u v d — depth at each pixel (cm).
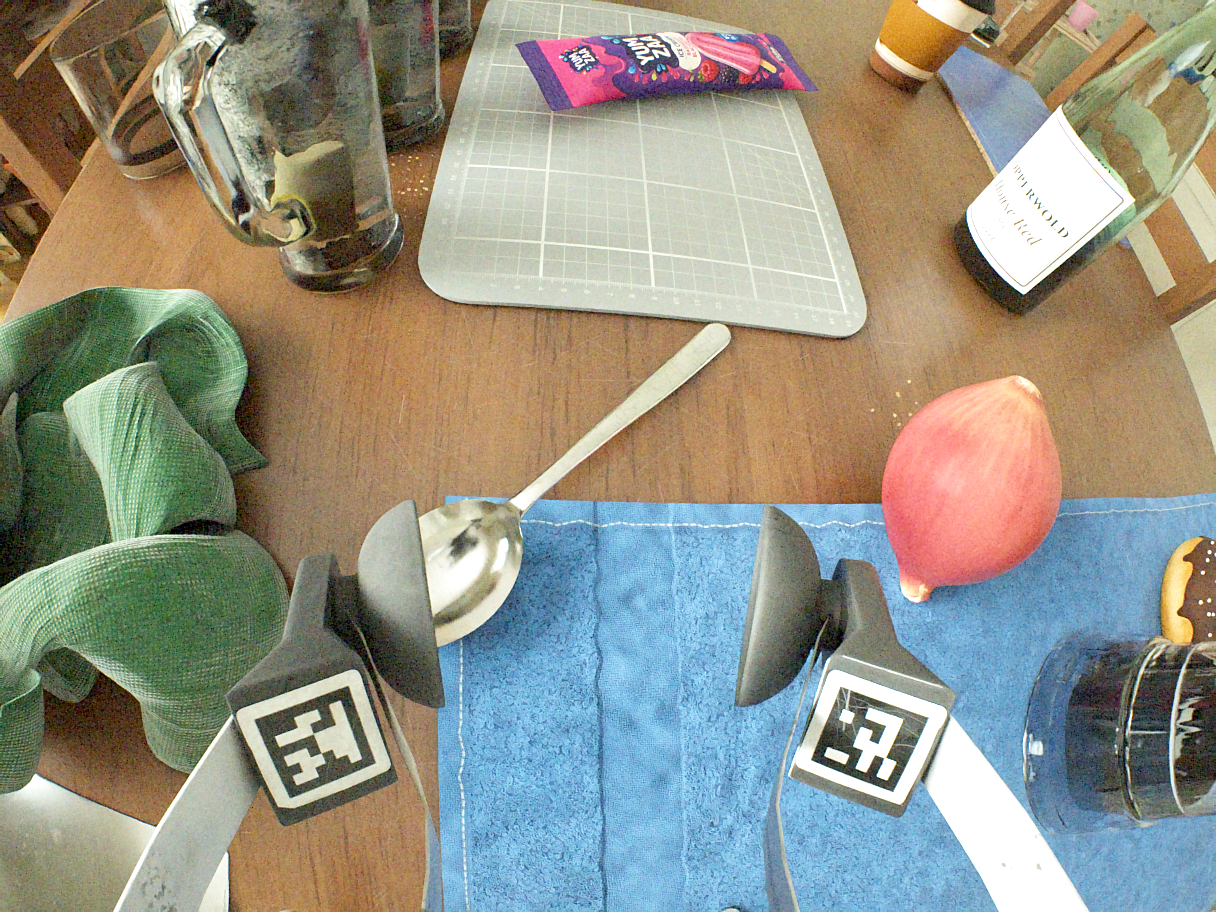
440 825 15.2
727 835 16.5
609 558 19.4
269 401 19.5
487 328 22.3
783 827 16.9
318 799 6.2
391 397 20.5
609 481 20.9
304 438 19.3
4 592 10.0
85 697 13.9
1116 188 19.2
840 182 30.4
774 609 8.6
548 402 21.6
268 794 5.8
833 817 17.2
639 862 15.7
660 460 21.6
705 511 20.7
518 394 21.5
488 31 29.9
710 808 16.8
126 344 18.7
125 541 12.4
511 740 16.6
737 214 26.9
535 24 31.0
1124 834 18.3
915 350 26.5
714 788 17.1
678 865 15.9
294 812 6.0
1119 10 102.6
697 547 20.2
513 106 27.2
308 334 20.7
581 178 25.9
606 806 16.3
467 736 16.4
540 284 23.1
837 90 35.3
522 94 27.7
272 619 15.8
